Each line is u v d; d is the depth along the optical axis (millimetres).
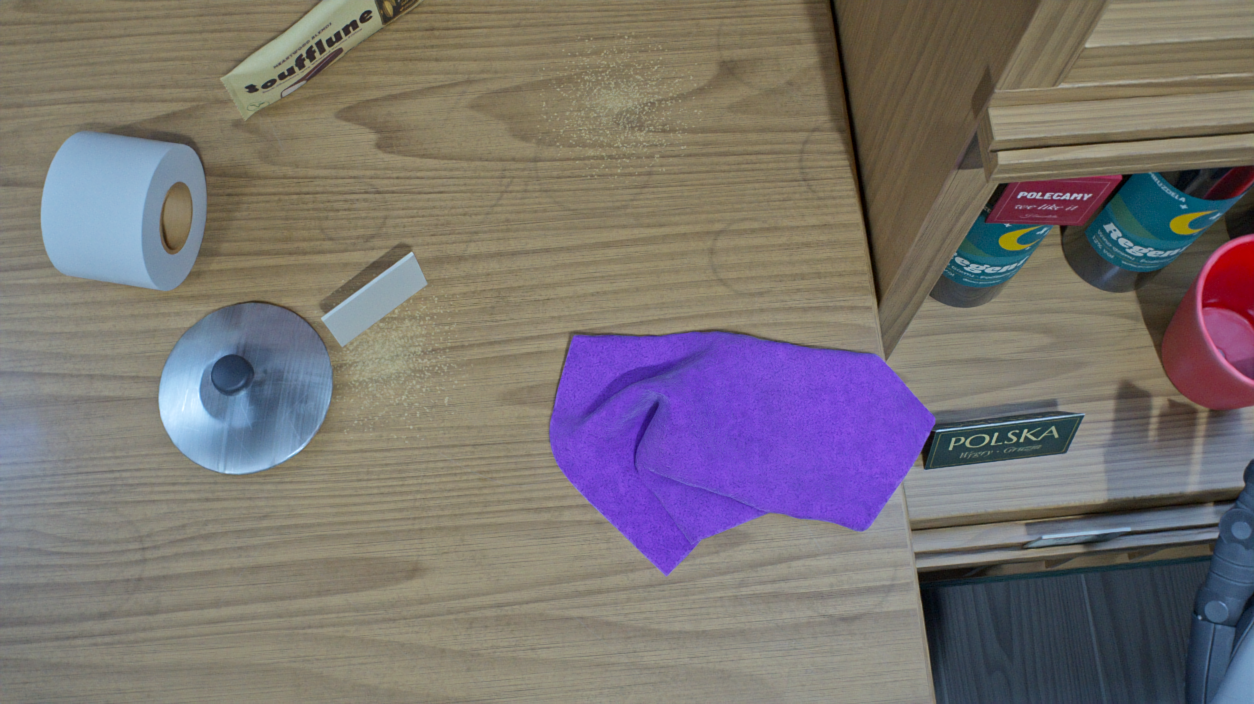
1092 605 1554
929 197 608
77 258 669
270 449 686
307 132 759
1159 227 768
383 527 682
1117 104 507
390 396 706
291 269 730
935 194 596
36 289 726
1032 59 474
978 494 830
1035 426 804
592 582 673
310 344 706
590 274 729
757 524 683
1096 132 503
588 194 745
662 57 775
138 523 683
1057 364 859
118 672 657
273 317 711
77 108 764
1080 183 657
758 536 681
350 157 753
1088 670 1529
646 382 669
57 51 777
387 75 771
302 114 763
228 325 708
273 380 695
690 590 672
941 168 582
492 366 712
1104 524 864
